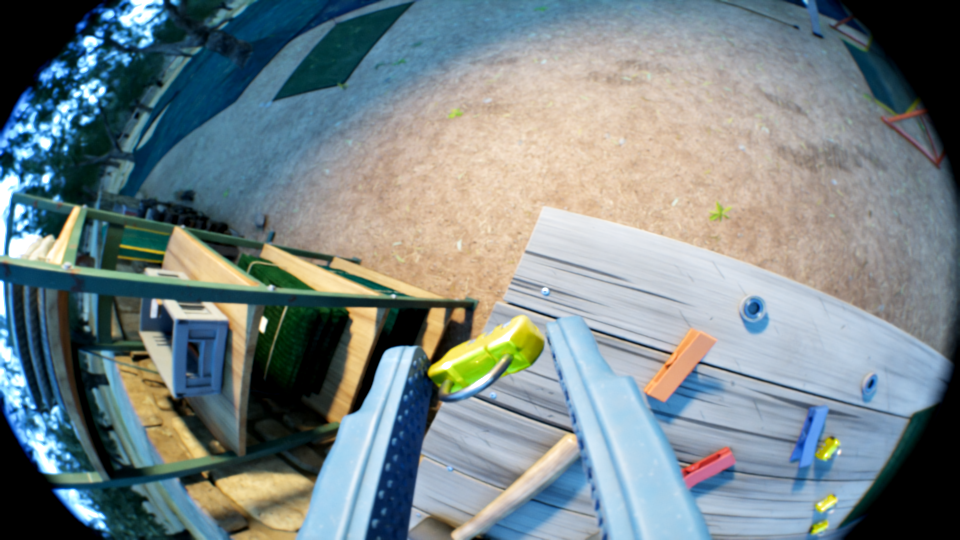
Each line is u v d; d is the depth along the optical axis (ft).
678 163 3.429
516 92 4.385
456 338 4.209
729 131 3.153
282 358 2.396
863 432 0.421
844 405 0.534
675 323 0.902
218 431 1.683
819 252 2.544
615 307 0.983
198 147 9.436
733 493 0.653
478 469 1.054
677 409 0.845
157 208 5.268
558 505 0.912
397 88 5.334
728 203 3.147
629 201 3.634
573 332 0.284
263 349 2.530
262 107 7.518
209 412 1.736
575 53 4.107
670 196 3.447
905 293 1.614
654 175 3.541
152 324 1.755
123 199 10.920
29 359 0.418
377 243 4.863
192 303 1.579
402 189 4.845
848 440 0.458
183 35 25.522
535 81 4.296
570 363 0.246
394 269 4.690
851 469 0.369
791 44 2.398
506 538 0.941
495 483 1.019
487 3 5.020
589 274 1.028
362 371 2.643
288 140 6.381
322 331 2.473
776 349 0.740
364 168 5.223
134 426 1.586
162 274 1.742
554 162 4.040
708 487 0.711
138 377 1.859
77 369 1.158
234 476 1.469
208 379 1.529
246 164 7.029
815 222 2.591
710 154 3.263
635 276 0.972
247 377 1.587
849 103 2.020
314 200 5.586
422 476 1.129
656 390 0.843
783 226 2.812
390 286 4.041
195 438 1.638
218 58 14.393
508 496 0.895
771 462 0.627
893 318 1.724
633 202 3.614
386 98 5.382
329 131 5.820
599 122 3.867
